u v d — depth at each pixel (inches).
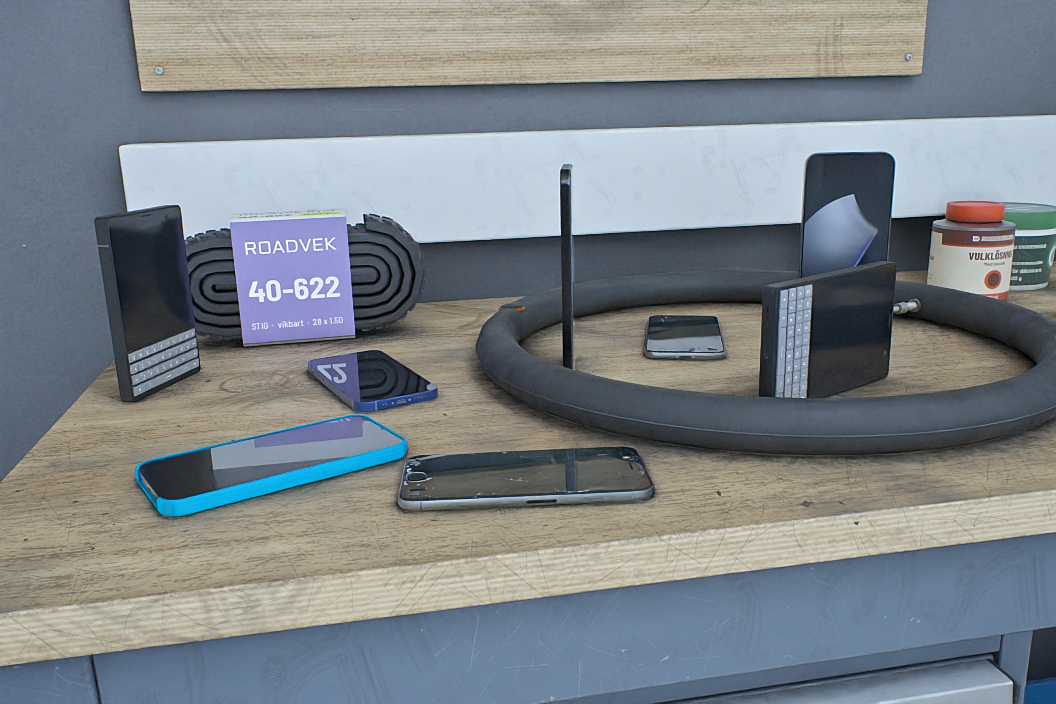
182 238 28.39
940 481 19.61
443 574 16.76
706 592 18.64
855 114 41.93
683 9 38.56
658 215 39.04
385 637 17.47
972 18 41.86
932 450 21.34
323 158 35.76
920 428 20.62
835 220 31.05
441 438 22.98
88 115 35.70
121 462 21.94
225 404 26.15
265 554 17.16
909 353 29.50
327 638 17.23
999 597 20.18
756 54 39.67
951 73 42.35
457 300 39.57
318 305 32.45
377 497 19.56
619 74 38.72
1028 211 37.94
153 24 34.78
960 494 18.94
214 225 35.60
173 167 34.77
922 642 20.07
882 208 30.70
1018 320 28.83
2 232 36.15
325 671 17.40
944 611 19.98
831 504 18.64
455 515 18.59
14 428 38.14
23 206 36.06
